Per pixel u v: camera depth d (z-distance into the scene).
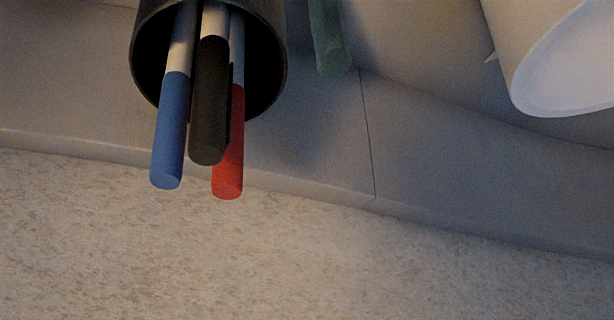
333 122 0.230
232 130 0.143
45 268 0.188
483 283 0.248
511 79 0.121
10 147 0.199
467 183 0.244
